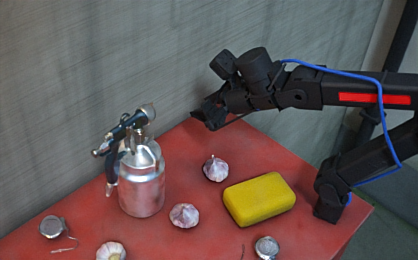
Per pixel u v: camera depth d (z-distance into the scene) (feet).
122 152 2.942
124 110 3.417
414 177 7.334
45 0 2.413
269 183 3.453
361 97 2.722
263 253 3.223
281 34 4.599
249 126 4.102
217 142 3.932
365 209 3.570
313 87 2.793
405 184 7.520
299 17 4.694
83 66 2.884
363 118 7.219
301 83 2.810
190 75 3.812
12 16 2.310
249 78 2.936
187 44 3.563
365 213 3.542
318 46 5.434
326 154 8.150
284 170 3.781
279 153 3.908
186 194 3.524
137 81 3.355
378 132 7.439
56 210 3.305
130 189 3.119
